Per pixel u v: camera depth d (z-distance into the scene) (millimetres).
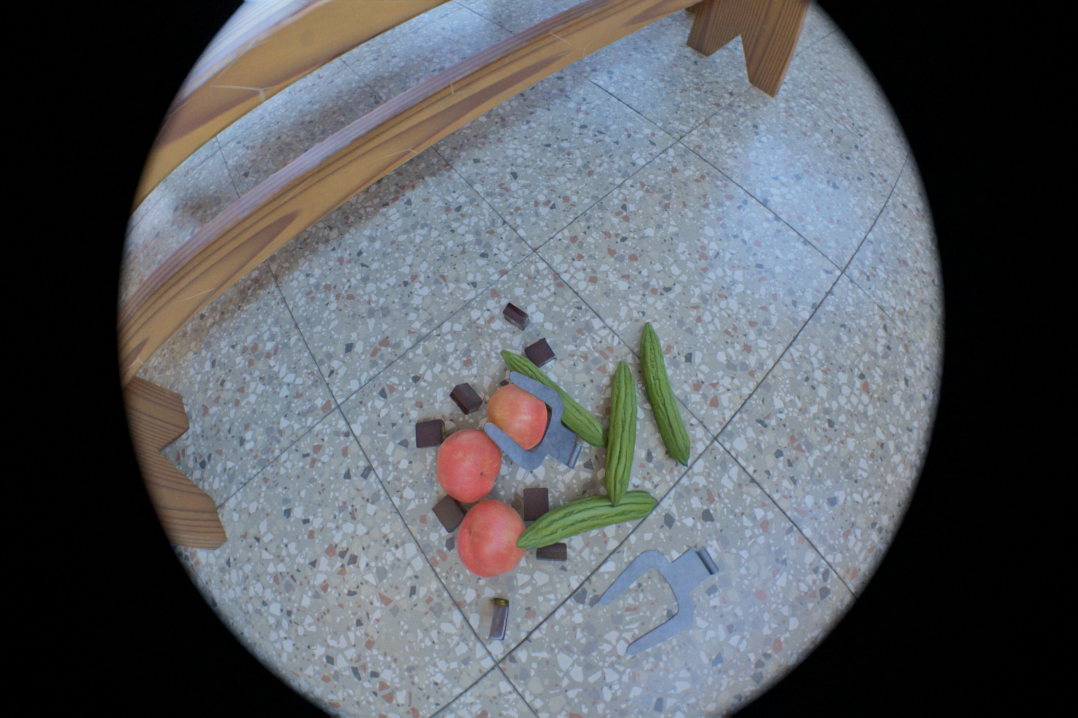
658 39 894
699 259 615
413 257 643
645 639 403
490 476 444
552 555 423
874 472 459
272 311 614
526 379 455
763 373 530
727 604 413
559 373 546
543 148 737
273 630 415
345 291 622
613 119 765
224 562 450
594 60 859
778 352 542
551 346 564
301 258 657
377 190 714
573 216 663
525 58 432
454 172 721
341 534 468
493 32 936
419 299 608
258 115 860
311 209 378
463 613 427
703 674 382
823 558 424
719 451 490
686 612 412
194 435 528
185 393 559
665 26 923
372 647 411
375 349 576
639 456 494
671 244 630
